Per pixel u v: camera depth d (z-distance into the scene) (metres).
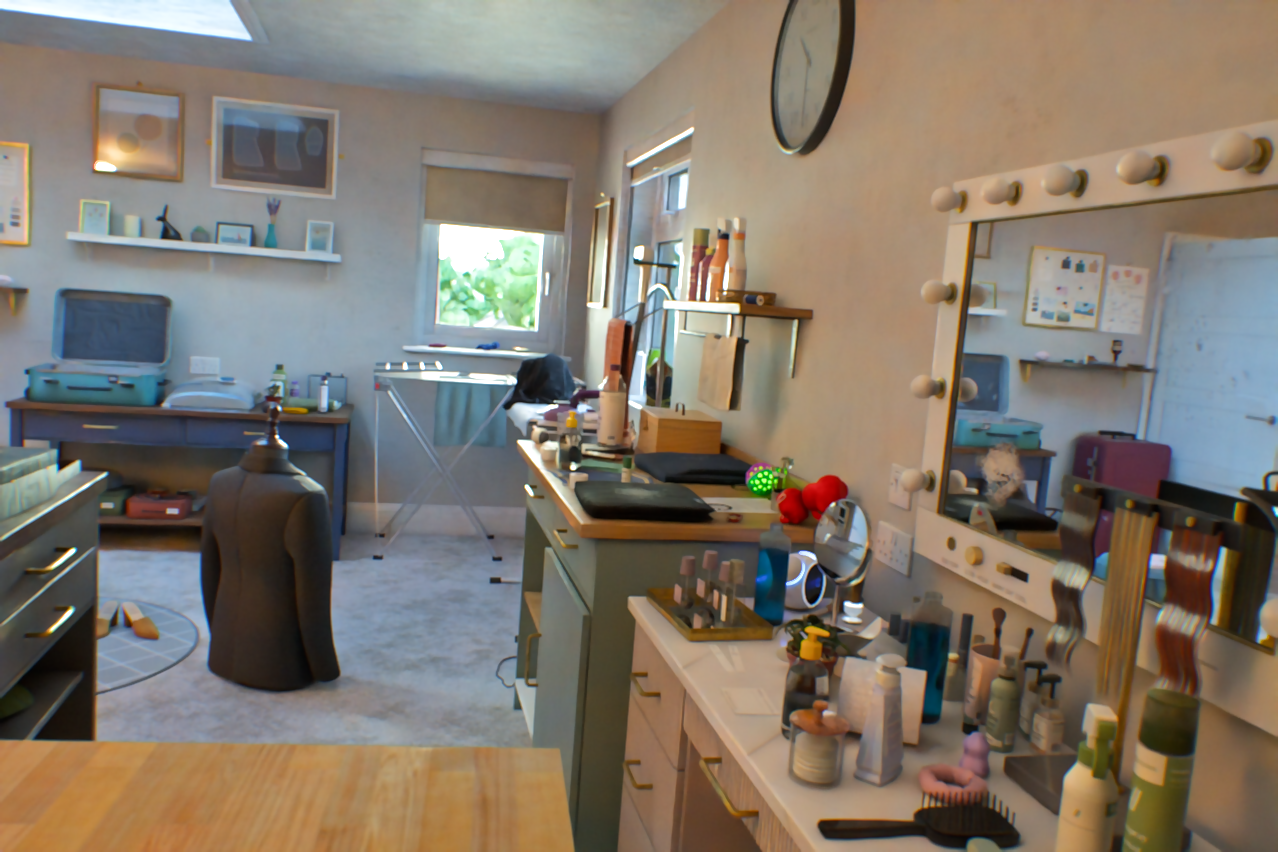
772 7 2.992
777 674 1.708
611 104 5.299
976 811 1.236
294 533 3.266
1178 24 1.399
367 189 5.392
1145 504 1.232
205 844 0.764
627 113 4.918
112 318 5.093
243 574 3.363
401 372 5.302
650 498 2.270
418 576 4.849
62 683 2.202
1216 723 1.278
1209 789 1.284
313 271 5.388
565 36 4.014
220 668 3.416
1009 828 1.200
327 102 5.291
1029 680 1.652
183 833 0.777
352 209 5.389
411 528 5.666
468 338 5.785
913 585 2.031
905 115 2.157
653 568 2.172
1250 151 1.173
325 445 4.927
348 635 3.957
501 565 5.164
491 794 0.875
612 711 2.195
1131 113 1.482
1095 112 1.560
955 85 1.965
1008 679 1.450
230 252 5.170
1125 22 1.503
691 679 1.654
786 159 2.823
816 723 1.301
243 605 3.367
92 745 0.908
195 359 5.309
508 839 0.804
